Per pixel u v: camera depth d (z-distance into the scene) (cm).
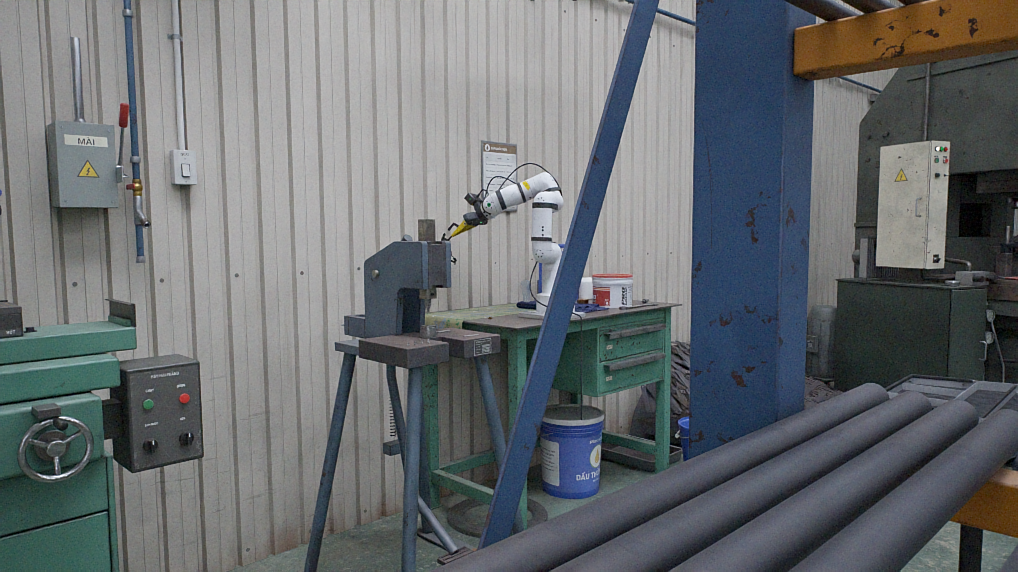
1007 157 405.1
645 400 406.6
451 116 312.3
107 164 209.7
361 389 288.0
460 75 314.5
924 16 54.1
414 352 210.0
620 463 365.6
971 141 423.9
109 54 217.5
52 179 206.6
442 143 309.6
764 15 62.0
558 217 367.5
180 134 231.3
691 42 444.3
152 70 226.3
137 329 227.7
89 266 217.1
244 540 257.0
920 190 403.1
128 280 225.1
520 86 340.6
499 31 329.0
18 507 144.5
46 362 152.6
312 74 264.9
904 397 65.7
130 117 218.8
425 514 236.8
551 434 317.8
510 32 333.9
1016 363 405.1
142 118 226.3
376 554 265.4
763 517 39.0
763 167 62.9
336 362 279.2
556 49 356.6
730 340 66.4
